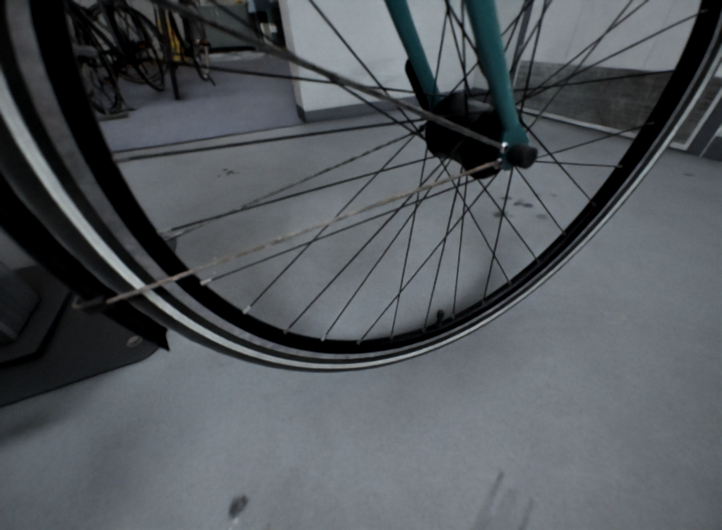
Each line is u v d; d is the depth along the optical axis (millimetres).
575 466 403
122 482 412
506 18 1750
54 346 588
